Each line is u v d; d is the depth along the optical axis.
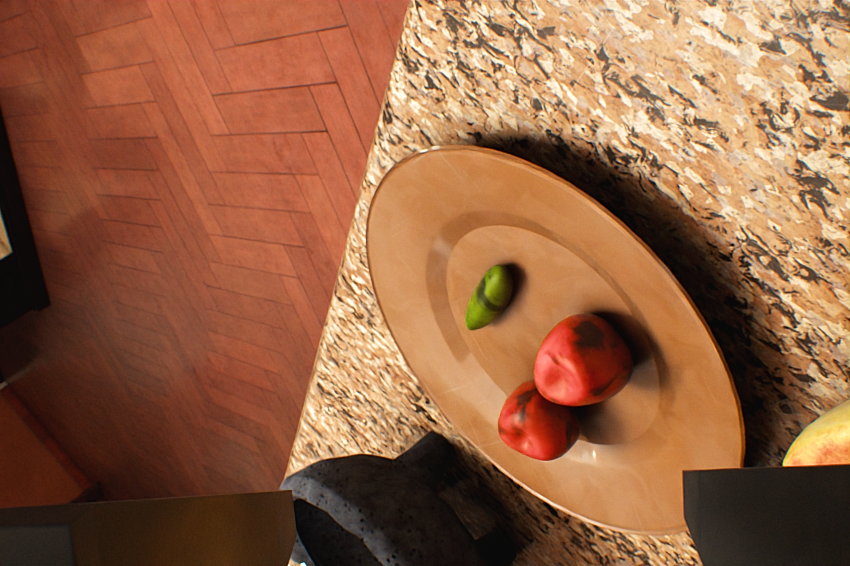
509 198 0.471
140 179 3.357
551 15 0.405
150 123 3.014
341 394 0.811
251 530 0.160
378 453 0.827
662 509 0.524
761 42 0.342
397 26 1.875
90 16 2.880
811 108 0.342
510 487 0.683
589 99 0.417
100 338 5.141
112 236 3.963
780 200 0.375
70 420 7.387
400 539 0.629
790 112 0.349
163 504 0.130
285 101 2.344
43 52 3.331
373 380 0.748
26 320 6.356
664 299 0.427
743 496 0.145
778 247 0.388
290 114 2.362
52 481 8.364
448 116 0.494
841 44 0.321
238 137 2.634
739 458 0.448
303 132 2.366
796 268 0.388
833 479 0.117
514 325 0.548
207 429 4.625
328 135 2.290
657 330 0.451
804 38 0.329
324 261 2.688
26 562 0.109
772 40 0.338
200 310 3.695
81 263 4.551
